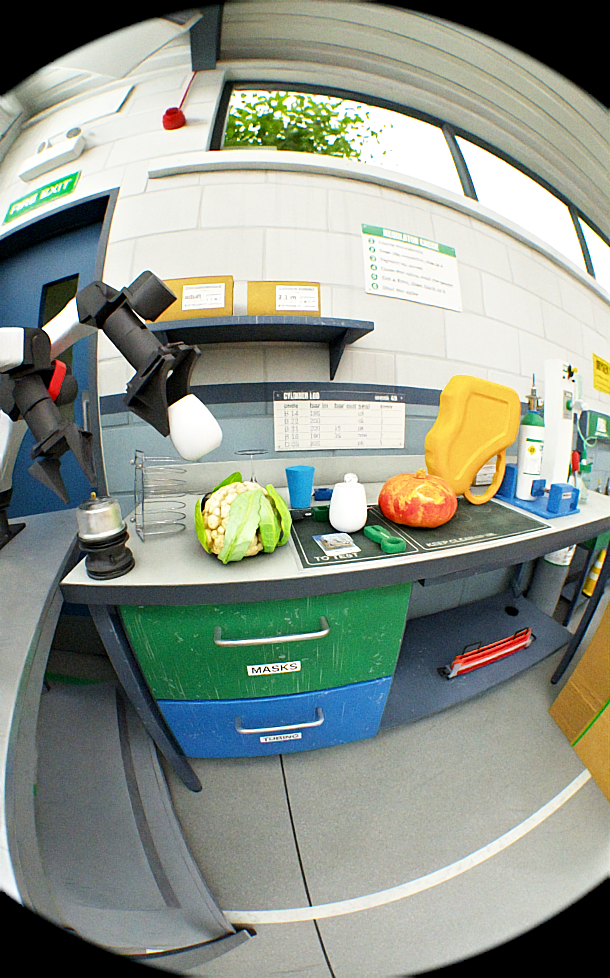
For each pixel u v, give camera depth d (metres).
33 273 0.731
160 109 0.457
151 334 0.383
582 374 1.115
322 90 0.581
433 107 0.578
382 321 0.912
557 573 1.140
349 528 0.582
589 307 1.021
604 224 0.852
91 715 0.623
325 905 0.251
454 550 0.497
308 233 0.792
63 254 0.745
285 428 0.951
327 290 0.859
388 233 0.816
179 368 0.443
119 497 0.921
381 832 0.500
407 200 0.783
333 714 0.580
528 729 0.731
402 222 0.812
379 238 0.818
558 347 1.048
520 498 0.748
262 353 0.887
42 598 0.324
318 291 0.694
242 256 0.785
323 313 0.879
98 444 0.860
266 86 0.542
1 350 0.240
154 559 0.486
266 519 0.475
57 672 1.042
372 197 0.769
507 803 0.460
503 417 0.651
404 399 0.988
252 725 0.553
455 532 0.575
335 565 0.470
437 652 0.996
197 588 0.419
